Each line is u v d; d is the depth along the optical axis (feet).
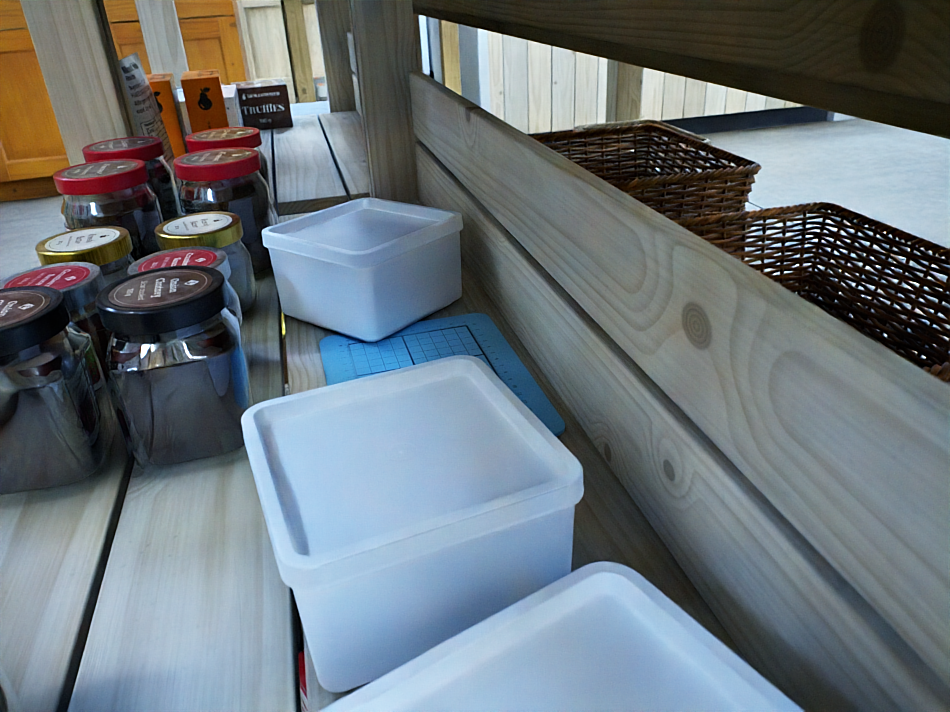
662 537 1.108
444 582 0.889
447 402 1.120
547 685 0.672
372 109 2.703
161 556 1.160
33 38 2.347
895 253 3.074
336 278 1.717
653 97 11.040
